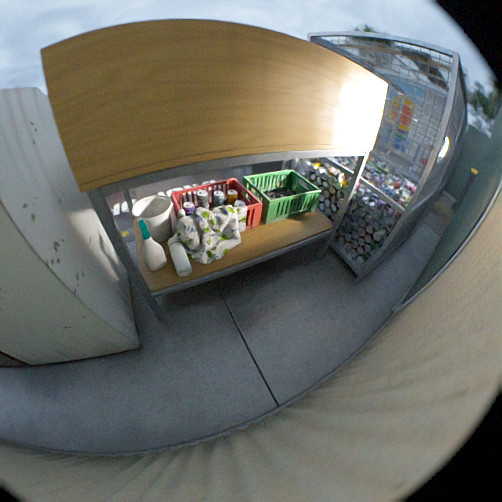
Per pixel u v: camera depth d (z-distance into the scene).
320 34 0.593
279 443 0.272
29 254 0.291
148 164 0.424
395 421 0.105
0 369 0.581
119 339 0.677
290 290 1.107
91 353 0.701
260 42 0.286
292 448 0.227
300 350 0.836
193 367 0.813
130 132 0.355
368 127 0.571
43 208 0.358
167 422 0.603
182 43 0.255
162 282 0.819
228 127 0.428
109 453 0.433
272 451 0.246
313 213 1.142
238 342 0.902
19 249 0.273
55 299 0.401
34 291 0.354
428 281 0.643
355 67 0.363
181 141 0.414
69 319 0.478
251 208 0.928
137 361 0.824
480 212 0.274
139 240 1.012
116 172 0.403
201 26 0.234
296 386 0.702
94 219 0.760
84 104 0.272
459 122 0.377
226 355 0.855
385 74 0.839
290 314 0.994
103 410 0.606
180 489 0.151
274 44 0.294
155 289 0.795
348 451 0.115
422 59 0.938
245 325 0.969
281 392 0.691
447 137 0.390
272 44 0.293
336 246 1.203
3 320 0.360
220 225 0.875
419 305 0.495
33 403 0.514
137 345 0.780
